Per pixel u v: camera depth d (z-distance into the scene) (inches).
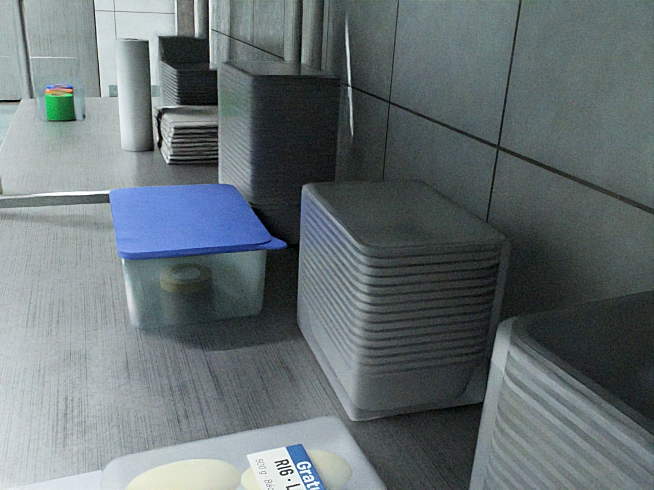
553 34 25.57
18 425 23.32
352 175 46.51
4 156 56.73
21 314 30.85
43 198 47.74
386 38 39.60
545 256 27.07
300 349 29.20
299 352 28.95
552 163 26.21
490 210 30.59
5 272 35.03
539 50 26.43
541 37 26.25
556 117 25.78
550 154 26.28
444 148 34.12
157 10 126.66
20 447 22.25
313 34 45.65
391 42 39.01
